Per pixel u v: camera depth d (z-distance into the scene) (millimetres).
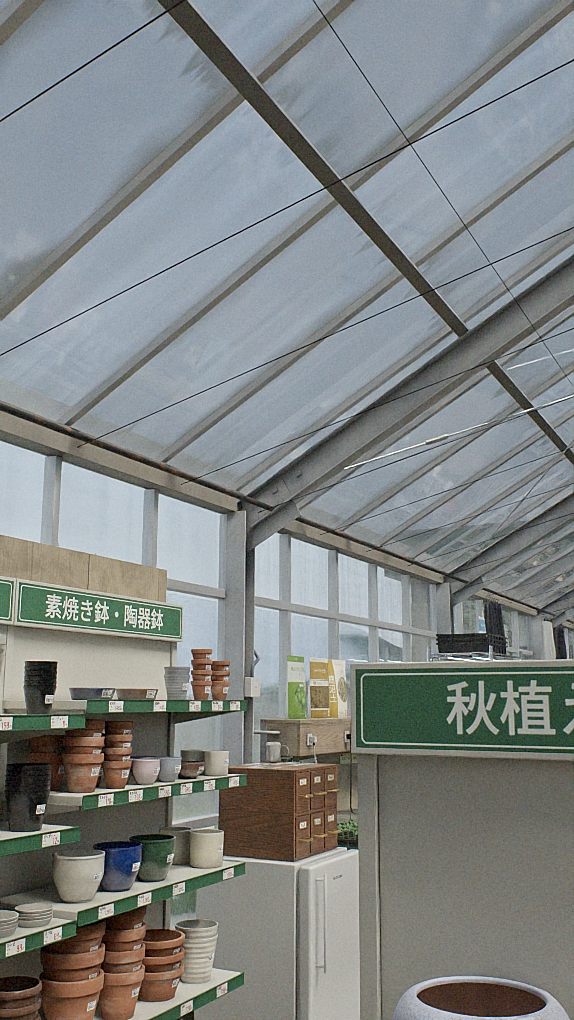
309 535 5013
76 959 2573
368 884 1434
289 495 4269
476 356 3969
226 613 4269
